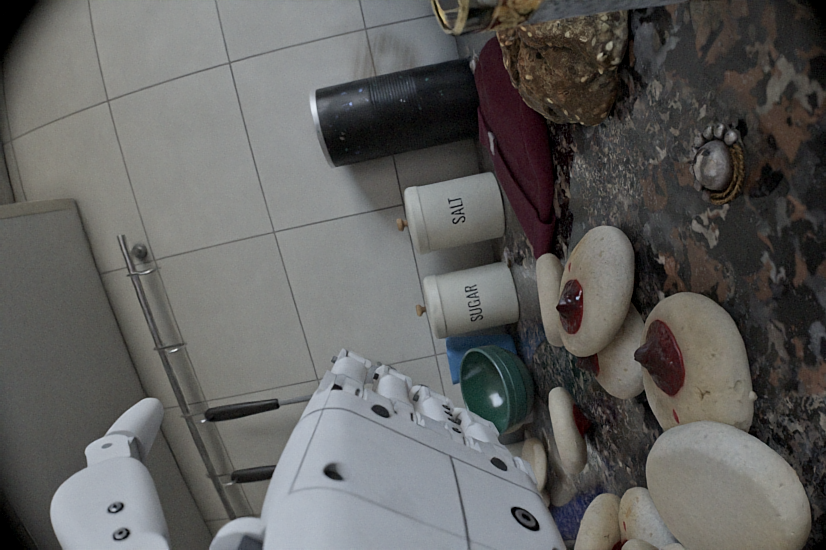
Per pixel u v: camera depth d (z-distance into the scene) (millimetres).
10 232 460
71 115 563
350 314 658
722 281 148
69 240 566
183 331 653
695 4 126
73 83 552
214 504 737
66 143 573
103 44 541
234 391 682
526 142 299
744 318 140
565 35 177
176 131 579
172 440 701
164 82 561
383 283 648
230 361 669
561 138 277
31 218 499
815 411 111
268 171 600
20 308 459
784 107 103
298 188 608
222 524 750
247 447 709
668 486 153
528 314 487
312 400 121
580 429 324
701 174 128
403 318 664
